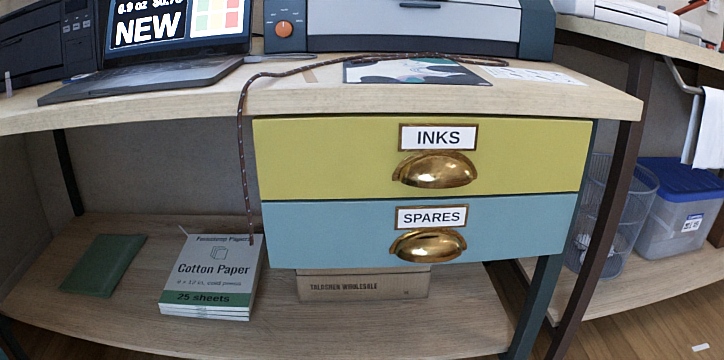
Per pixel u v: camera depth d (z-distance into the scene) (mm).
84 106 398
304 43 652
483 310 888
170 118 419
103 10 593
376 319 865
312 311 881
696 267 955
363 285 898
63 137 1070
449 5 643
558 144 474
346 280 888
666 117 1301
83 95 419
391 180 475
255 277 932
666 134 1333
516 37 673
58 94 426
